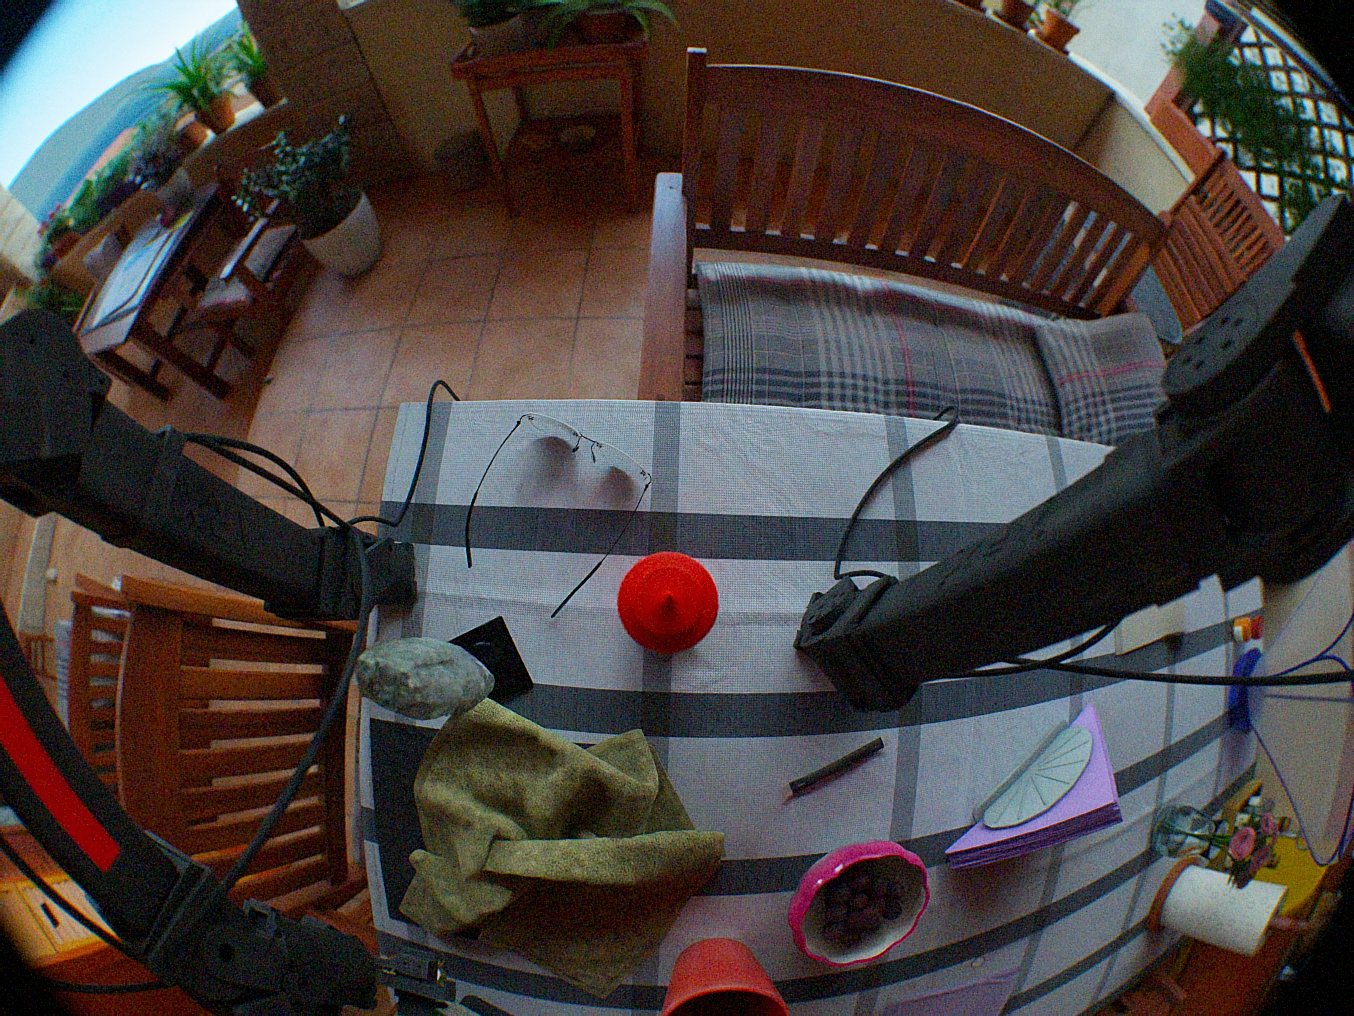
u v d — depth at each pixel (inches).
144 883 2.34
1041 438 17.60
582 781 12.77
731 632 15.42
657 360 24.78
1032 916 11.34
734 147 25.79
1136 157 32.71
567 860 11.44
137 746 9.61
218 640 15.65
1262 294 2.02
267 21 25.71
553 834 12.50
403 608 15.44
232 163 43.13
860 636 9.68
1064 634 5.74
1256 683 3.35
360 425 50.98
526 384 52.33
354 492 48.57
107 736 22.69
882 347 32.68
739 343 32.64
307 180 40.05
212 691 14.77
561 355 53.42
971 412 31.64
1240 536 2.98
